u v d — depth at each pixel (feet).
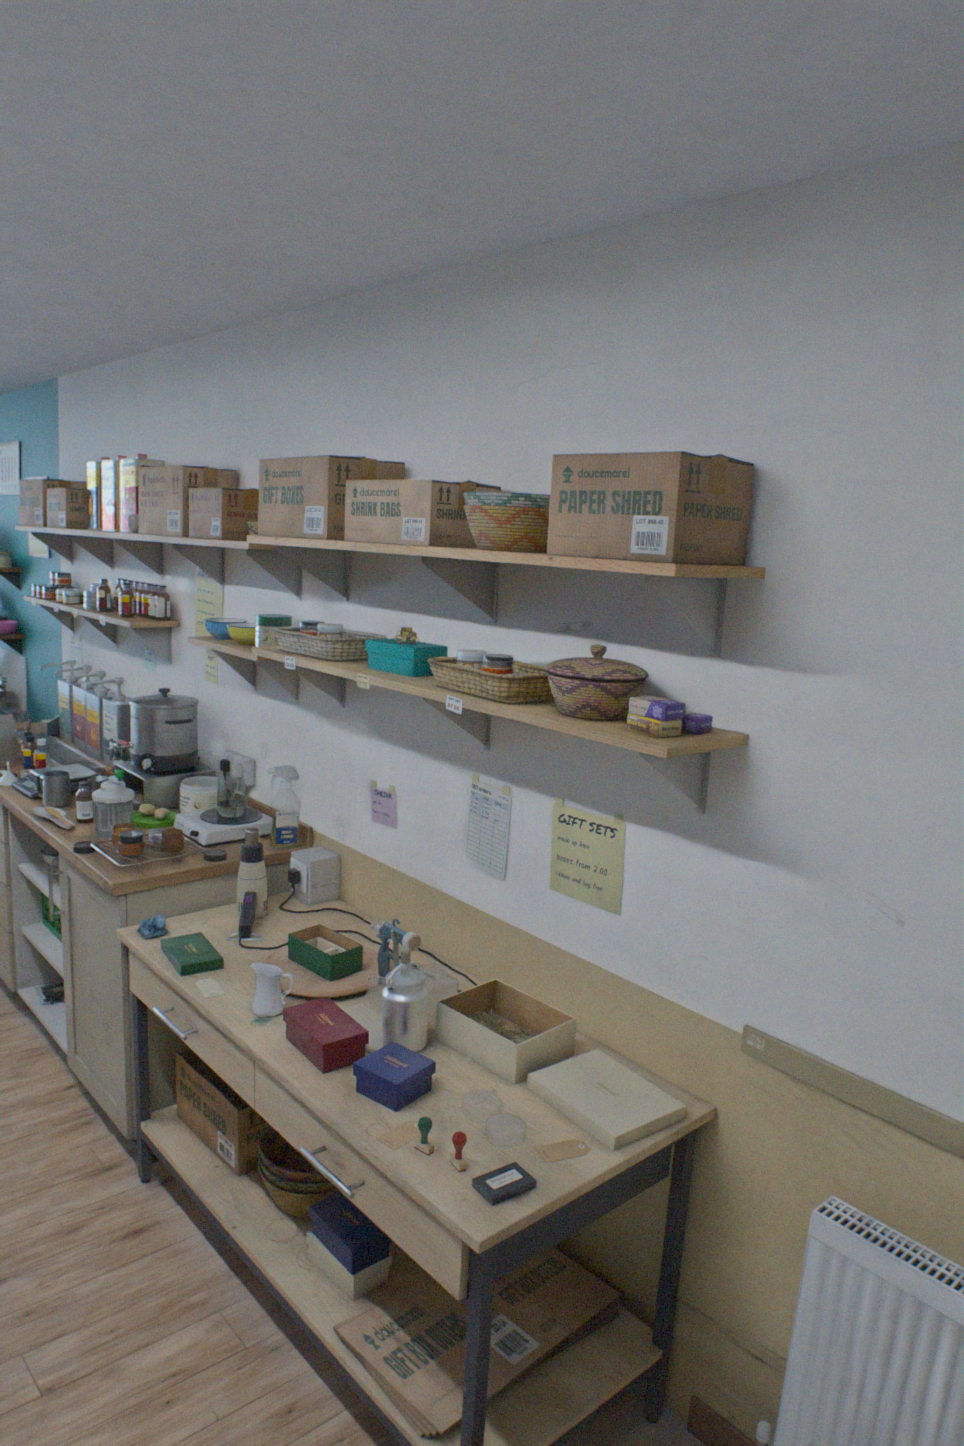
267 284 8.261
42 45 4.086
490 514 6.217
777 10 3.561
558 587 6.903
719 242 5.673
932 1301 4.841
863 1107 5.383
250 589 10.281
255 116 4.796
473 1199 5.205
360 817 9.048
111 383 12.726
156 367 11.634
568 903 7.084
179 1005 7.617
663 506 5.206
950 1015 5.010
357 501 7.318
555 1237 5.592
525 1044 6.352
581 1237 7.260
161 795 10.595
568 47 3.956
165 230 6.795
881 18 3.555
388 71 4.254
